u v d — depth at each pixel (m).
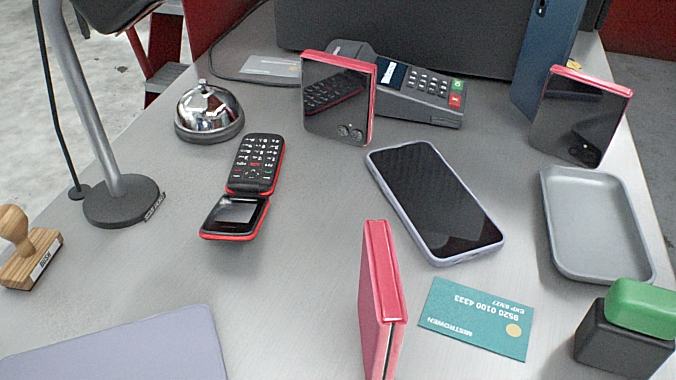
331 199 0.501
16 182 1.867
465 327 0.389
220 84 0.669
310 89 0.543
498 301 0.408
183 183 0.515
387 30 0.667
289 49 0.751
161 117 0.607
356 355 0.371
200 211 0.485
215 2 0.748
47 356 0.353
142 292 0.411
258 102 0.636
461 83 0.623
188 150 0.558
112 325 0.386
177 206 0.489
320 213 0.485
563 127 0.532
